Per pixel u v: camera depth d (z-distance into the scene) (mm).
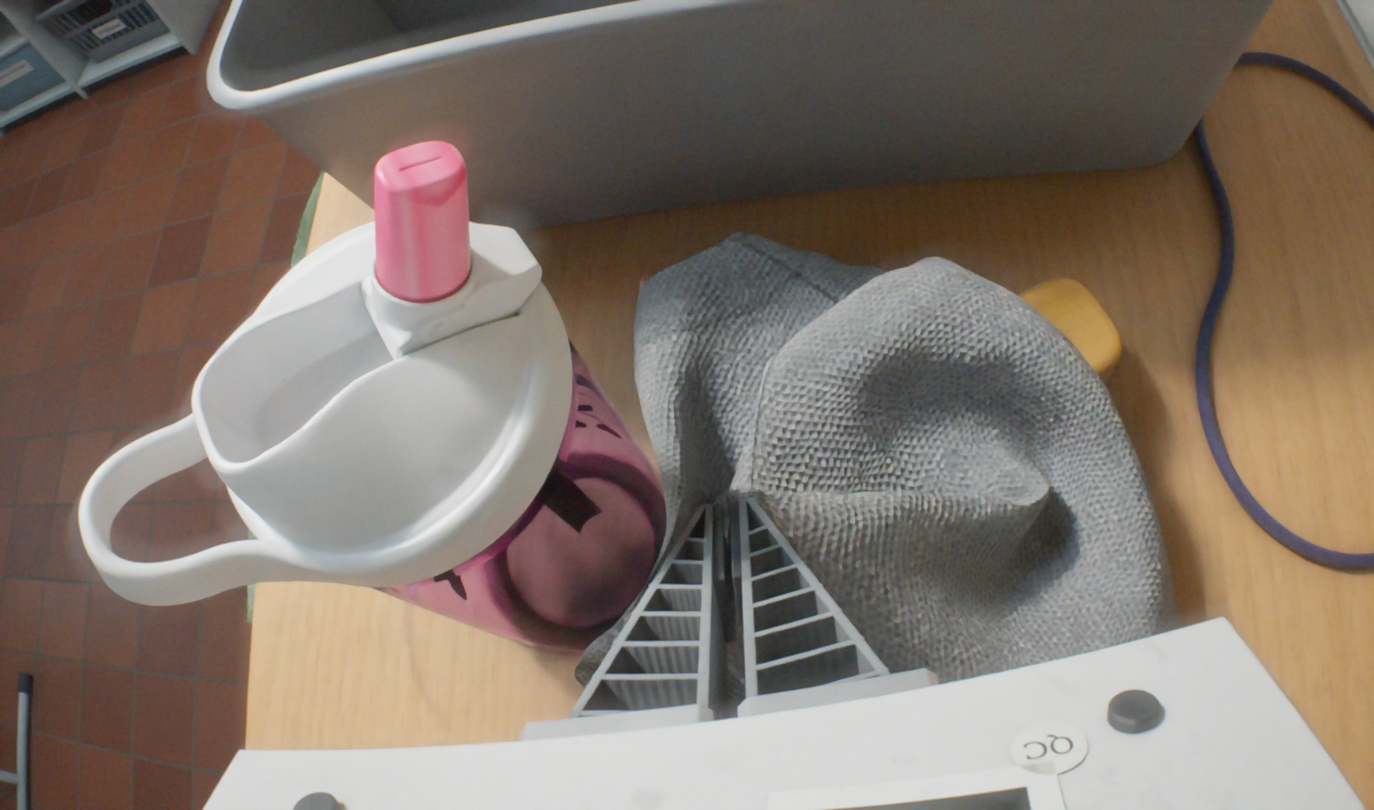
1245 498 258
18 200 1886
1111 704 87
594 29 232
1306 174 298
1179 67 247
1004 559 239
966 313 241
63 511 1471
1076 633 226
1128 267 300
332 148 283
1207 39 232
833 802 86
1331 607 241
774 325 279
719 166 312
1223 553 258
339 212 378
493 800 95
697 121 285
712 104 276
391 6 367
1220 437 268
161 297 1604
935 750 91
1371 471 253
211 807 97
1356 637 235
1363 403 262
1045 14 230
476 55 238
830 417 244
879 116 284
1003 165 312
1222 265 288
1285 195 297
